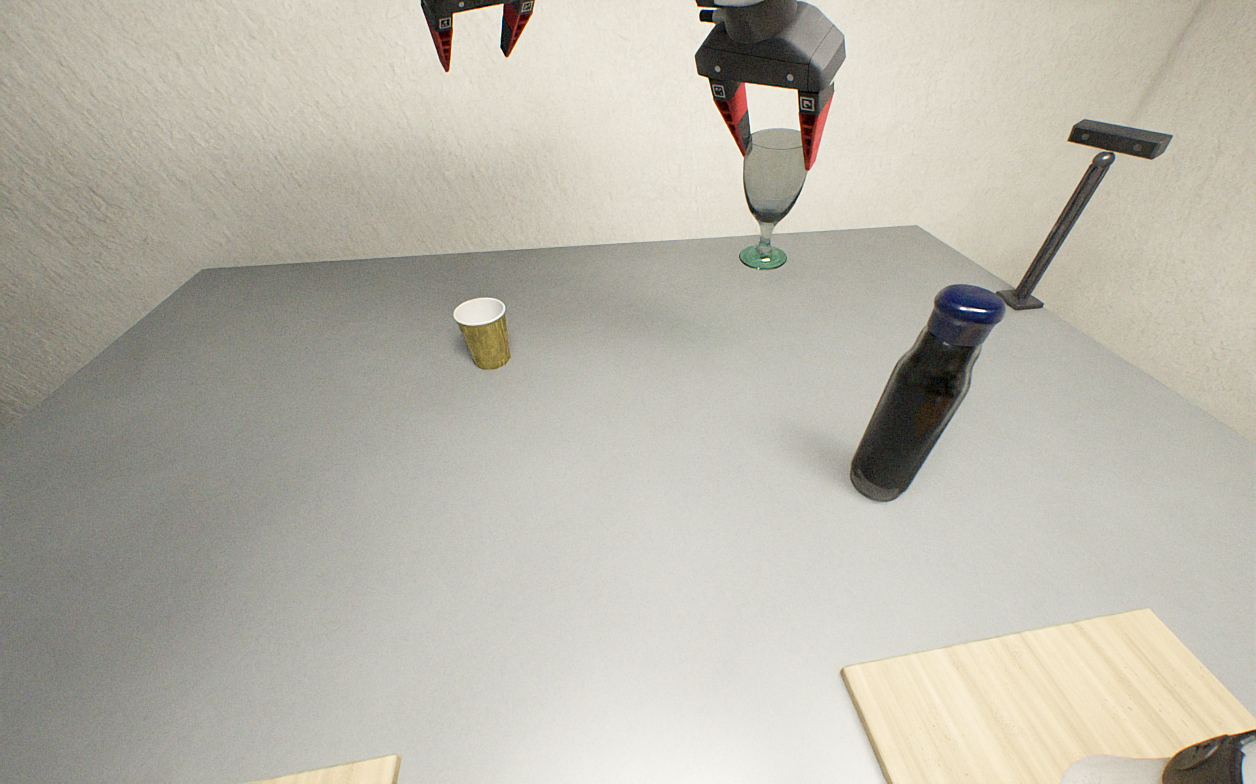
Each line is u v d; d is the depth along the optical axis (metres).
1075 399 0.713
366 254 1.148
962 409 0.694
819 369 0.763
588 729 0.391
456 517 0.545
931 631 0.453
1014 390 0.728
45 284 1.073
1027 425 0.669
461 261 1.049
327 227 1.093
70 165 0.938
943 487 0.584
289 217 1.066
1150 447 0.639
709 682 0.418
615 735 0.388
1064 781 0.354
